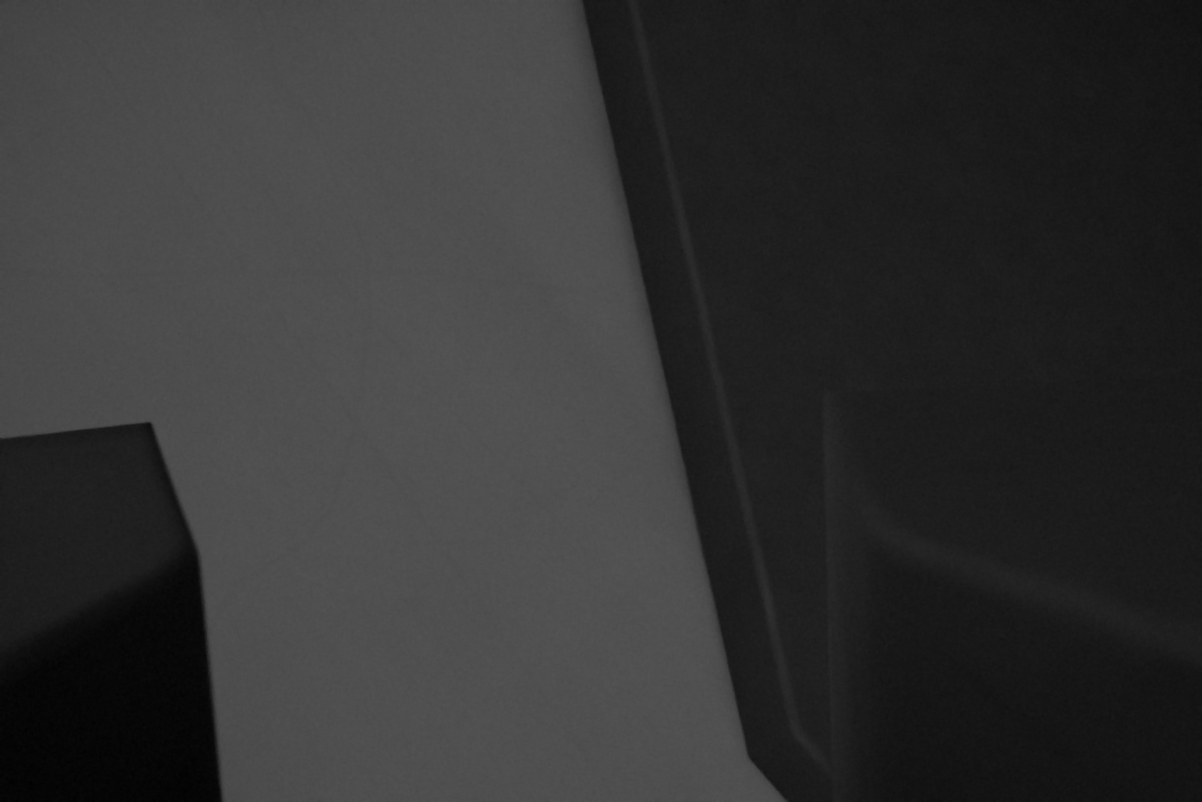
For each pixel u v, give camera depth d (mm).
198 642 82
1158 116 426
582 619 371
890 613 80
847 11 407
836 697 106
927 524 81
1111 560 75
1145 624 70
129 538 84
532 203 390
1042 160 414
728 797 372
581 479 378
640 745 368
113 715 76
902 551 79
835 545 101
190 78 371
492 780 356
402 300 375
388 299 374
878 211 399
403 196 380
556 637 368
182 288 360
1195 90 431
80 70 364
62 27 365
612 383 386
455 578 364
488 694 360
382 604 358
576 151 397
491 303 381
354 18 387
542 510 374
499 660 363
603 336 388
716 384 379
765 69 398
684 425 384
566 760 362
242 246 366
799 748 368
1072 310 408
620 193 398
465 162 387
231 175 369
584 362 385
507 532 370
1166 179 423
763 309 385
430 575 362
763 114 395
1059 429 94
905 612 79
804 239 392
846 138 400
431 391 372
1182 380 102
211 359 358
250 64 376
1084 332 407
